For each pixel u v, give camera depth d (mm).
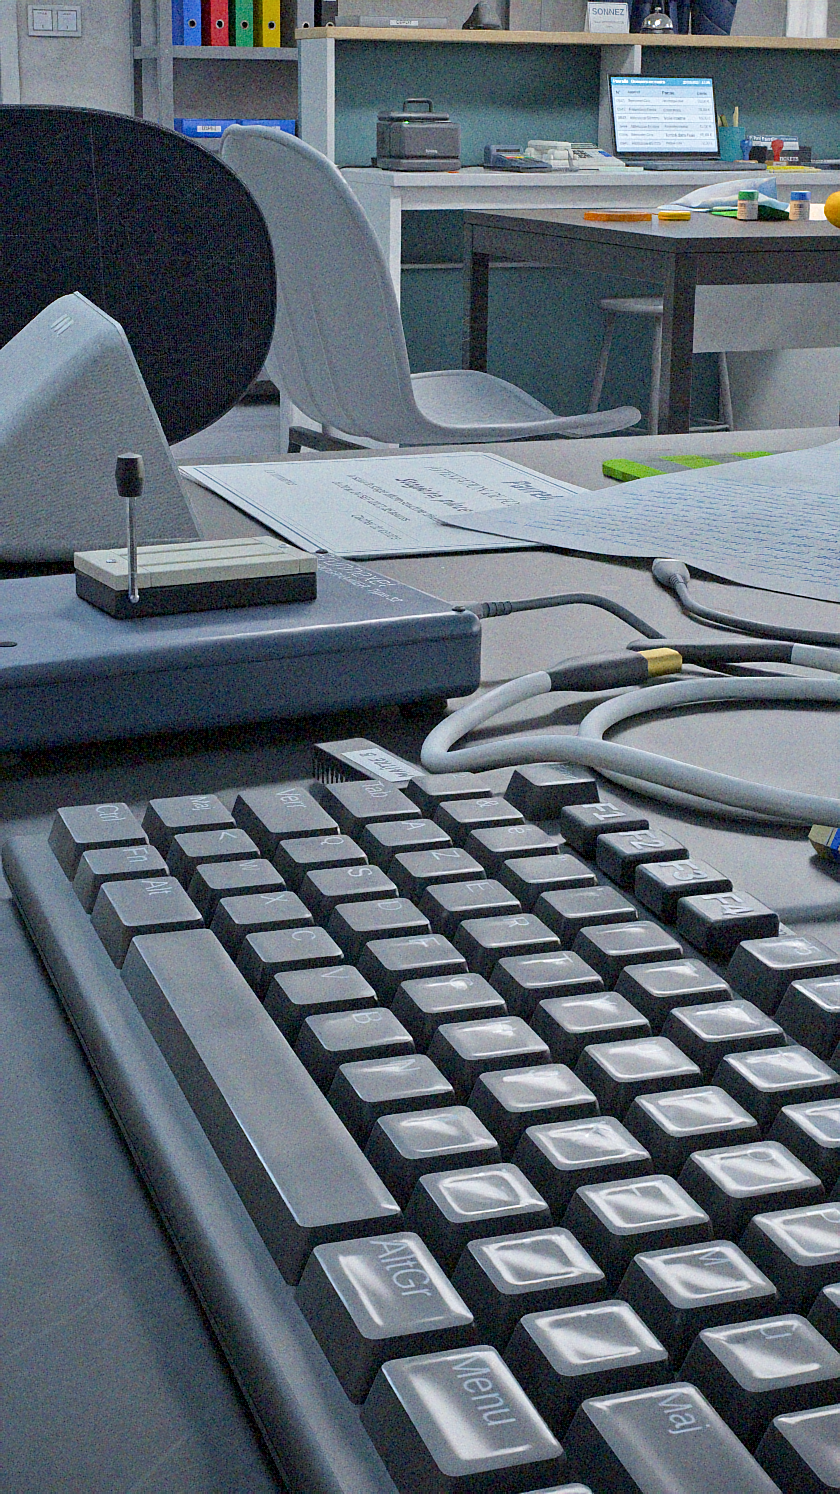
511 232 3143
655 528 850
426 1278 276
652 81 5367
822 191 5178
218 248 1646
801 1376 256
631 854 432
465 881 421
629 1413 249
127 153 1615
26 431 759
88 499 770
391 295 2705
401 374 2755
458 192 4851
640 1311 277
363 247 2700
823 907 461
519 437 2904
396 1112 326
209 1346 297
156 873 421
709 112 5433
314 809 457
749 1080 333
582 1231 295
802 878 478
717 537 837
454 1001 361
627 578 774
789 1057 342
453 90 5393
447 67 5372
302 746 570
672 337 2727
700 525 856
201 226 1638
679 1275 278
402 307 5491
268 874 419
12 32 6439
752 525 852
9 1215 330
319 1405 262
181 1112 337
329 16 6404
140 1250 321
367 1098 325
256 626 576
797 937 390
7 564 785
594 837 449
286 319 2929
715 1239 299
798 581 770
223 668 563
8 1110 365
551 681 603
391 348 2748
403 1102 326
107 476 770
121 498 773
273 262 1664
